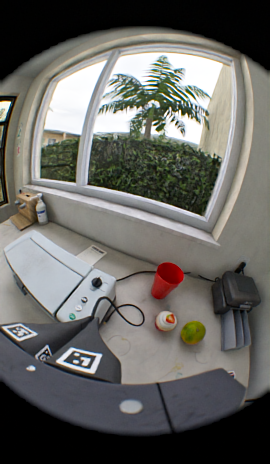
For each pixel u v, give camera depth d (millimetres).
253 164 231
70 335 57
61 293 198
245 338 177
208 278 498
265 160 199
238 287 297
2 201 681
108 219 518
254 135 174
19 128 382
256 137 174
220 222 410
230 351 172
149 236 492
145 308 338
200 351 201
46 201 617
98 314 205
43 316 210
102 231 562
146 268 500
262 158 202
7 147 421
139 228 490
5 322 108
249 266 394
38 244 295
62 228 612
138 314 315
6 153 449
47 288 193
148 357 193
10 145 443
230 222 356
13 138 427
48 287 196
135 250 551
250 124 167
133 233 510
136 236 513
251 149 209
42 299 166
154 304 356
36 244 290
